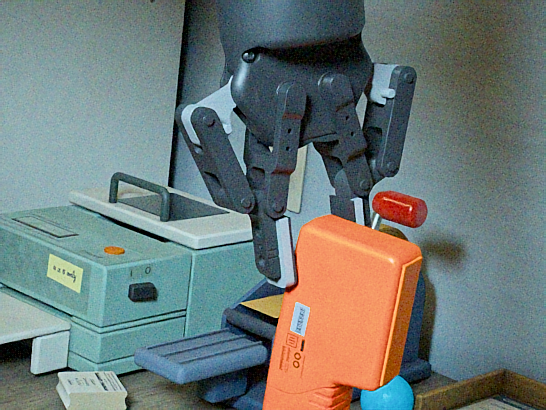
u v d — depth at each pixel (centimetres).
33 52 156.8
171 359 126.3
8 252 145.2
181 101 178.9
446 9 150.6
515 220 147.2
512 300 148.4
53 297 141.0
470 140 150.1
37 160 160.7
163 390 139.2
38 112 159.2
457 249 152.5
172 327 144.0
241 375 133.5
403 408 134.2
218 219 151.2
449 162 152.1
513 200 147.2
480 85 148.6
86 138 165.2
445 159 152.4
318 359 76.1
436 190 153.6
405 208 131.7
